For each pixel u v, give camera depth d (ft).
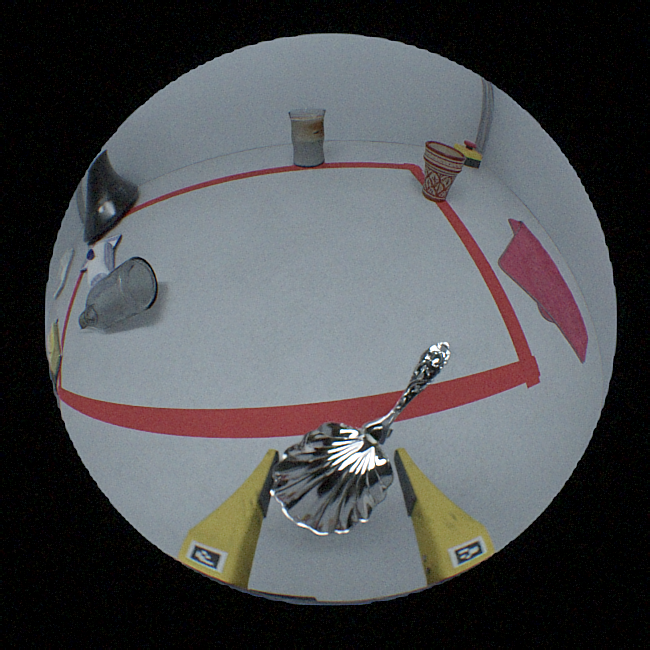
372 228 1.252
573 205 0.930
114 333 0.923
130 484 0.563
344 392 0.832
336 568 0.492
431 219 1.321
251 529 0.187
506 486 0.603
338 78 1.347
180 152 1.697
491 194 1.598
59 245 1.064
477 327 0.960
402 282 1.071
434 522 0.178
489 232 1.306
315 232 1.229
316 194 1.419
